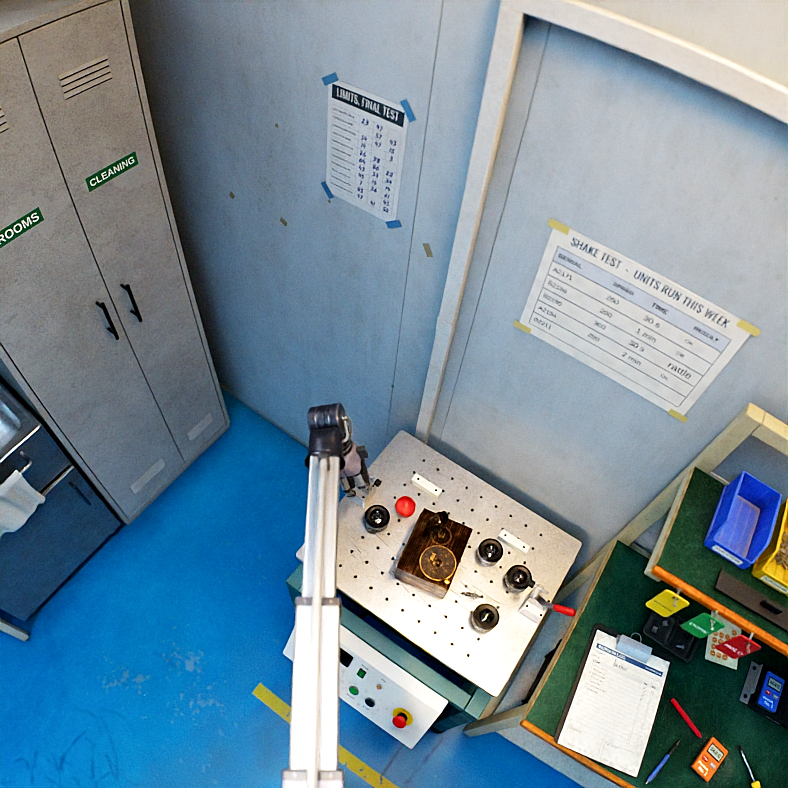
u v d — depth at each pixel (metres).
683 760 1.141
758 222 0.803
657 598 1.003
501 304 1.264
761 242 0.821
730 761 1.139
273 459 2.469
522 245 1.120
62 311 1.407
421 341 1.527
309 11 1.011
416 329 1.505
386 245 1.354
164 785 1.670
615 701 1.217
